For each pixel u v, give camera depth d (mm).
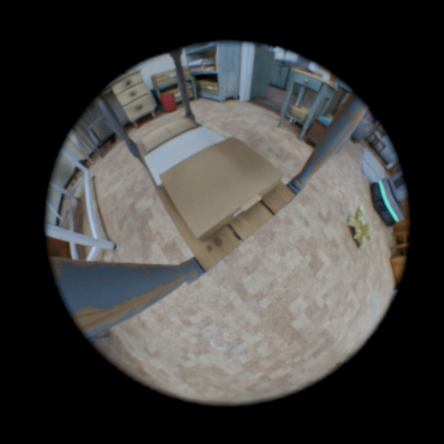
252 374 279
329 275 448
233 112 943
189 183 278
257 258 491
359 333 263
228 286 455
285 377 245
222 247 298
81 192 666
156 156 397
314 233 523
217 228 282
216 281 462
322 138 167
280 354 322
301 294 430
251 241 515
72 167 692
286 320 391
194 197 265
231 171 289
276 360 308
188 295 439
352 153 850
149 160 392
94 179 703
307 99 573
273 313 408
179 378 252
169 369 275
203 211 254
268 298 433
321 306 397
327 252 488
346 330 307
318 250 494
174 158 386
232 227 314
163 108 1014
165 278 117
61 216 582
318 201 584
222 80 773
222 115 911
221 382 257
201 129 453
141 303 66
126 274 65
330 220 545
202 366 304
